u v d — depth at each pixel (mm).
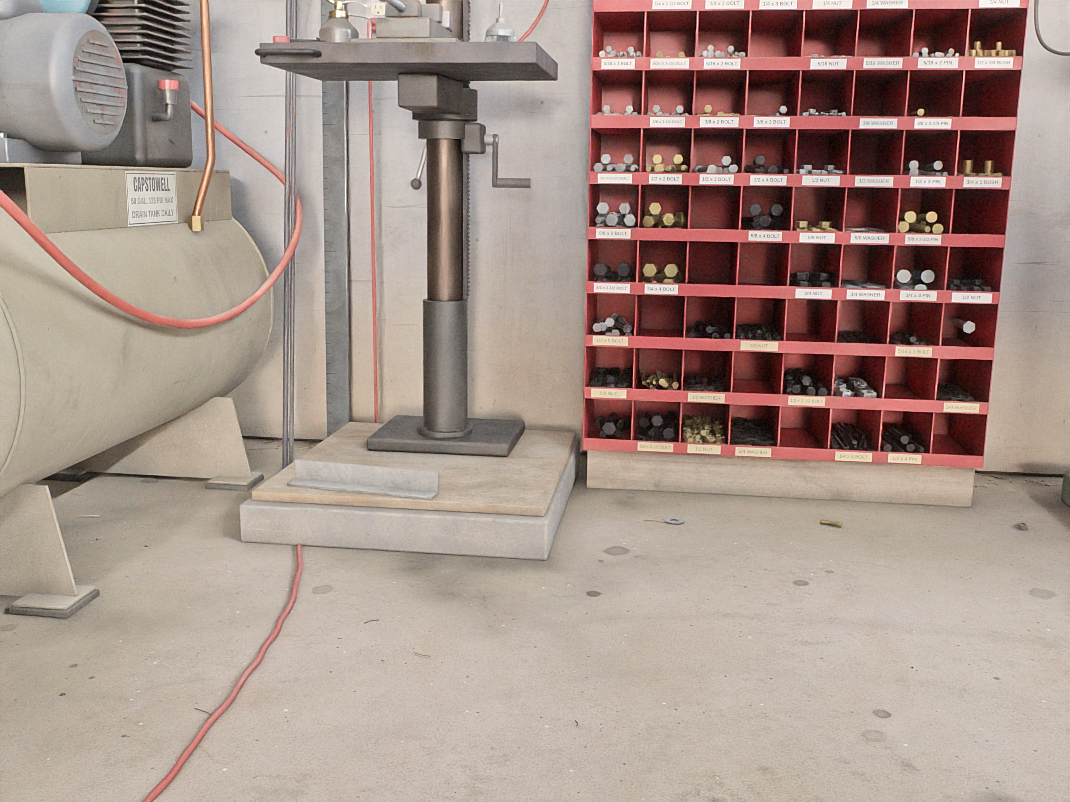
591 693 1455
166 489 2382
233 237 2359
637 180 2273
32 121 1730
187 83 2271
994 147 2290
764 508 2301
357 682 1478
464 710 1404
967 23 2134
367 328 2735
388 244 2685
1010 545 2083
